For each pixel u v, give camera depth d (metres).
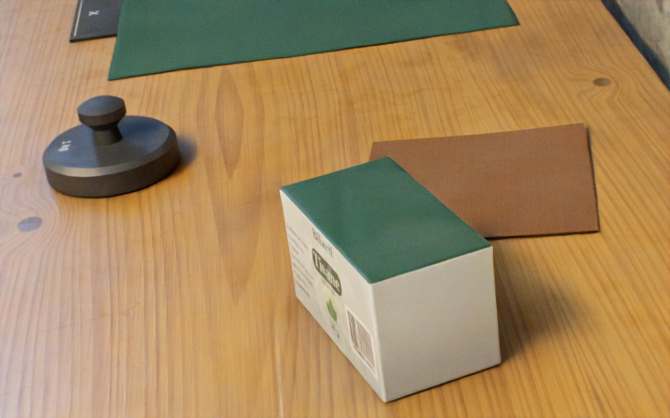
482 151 0.936
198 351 0.768
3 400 0.749
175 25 1.216
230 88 1.084
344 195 0.755
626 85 1.006
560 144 0.929
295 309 0.794
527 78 1.036
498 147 0.938
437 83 1.047
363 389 0.720
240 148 0.988
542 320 0.756
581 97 0.997
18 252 0.892
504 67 1.059
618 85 1.007
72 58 1.180
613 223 0.837
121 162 0.940
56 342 0.793
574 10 1.144
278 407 0.715
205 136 1.012
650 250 0.806
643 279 0.780
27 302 0.836
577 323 0.750
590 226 0.833
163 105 1.071
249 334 0.777
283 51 1.136
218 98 1.070
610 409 0.682
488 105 1.003
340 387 0.724
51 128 1.057
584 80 1.022
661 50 1.115
